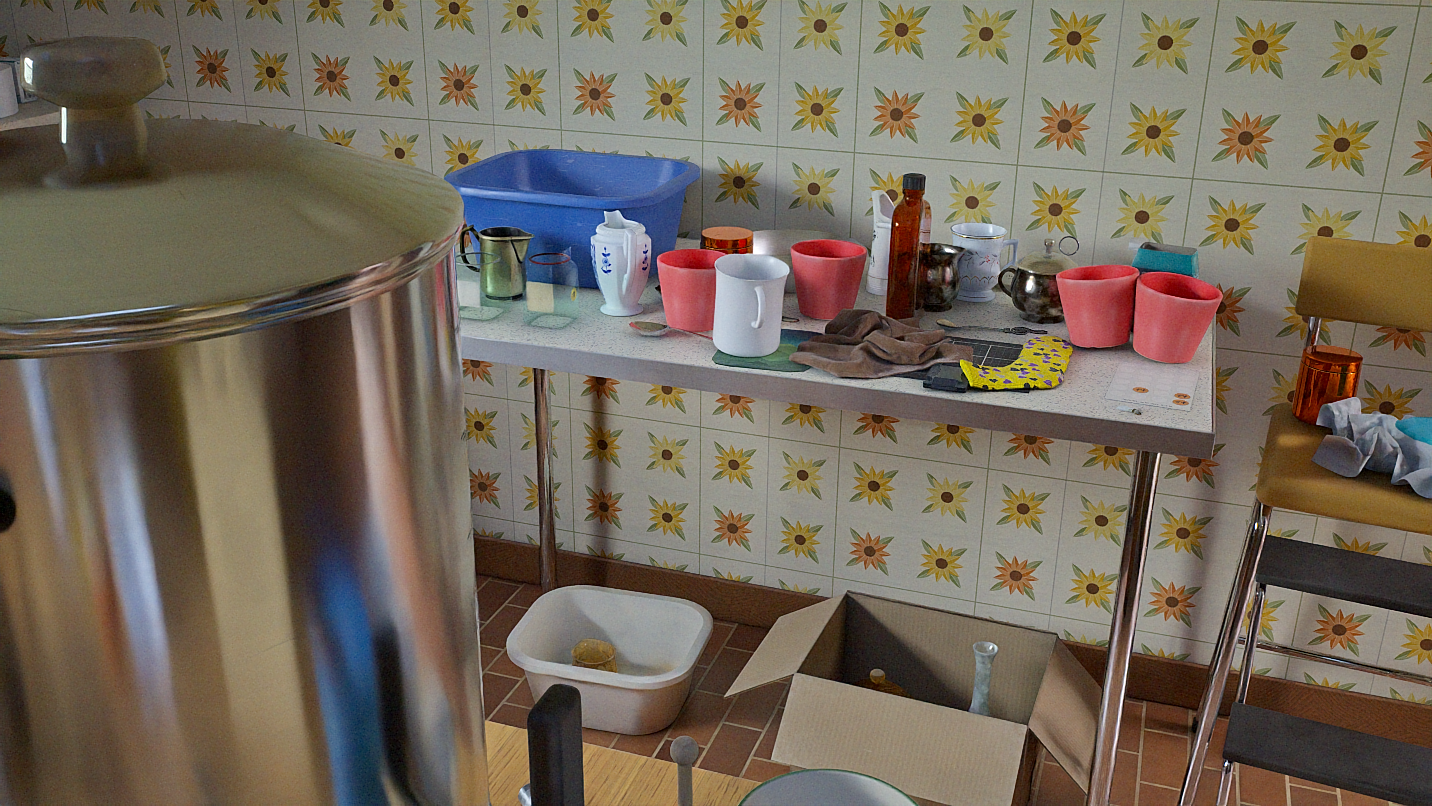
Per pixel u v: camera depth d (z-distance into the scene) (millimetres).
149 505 356
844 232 2274
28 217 355
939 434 2348
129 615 365
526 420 2621
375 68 2457
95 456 347
